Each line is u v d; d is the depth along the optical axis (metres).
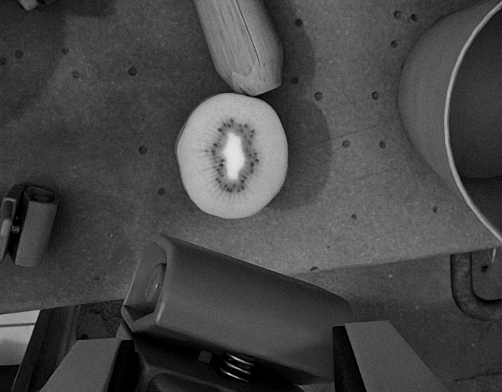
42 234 0.443
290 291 0.151
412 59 0.458
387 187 0.490
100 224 0.476
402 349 0.133
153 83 0.466
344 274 1.389
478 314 0.583
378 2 0.472
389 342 0.136
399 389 0.119
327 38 0.472
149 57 0.464
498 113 0.486
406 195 0.492
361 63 0.477
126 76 0.464
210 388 0.137
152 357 0.143
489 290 1.421
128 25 0.460
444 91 0.366
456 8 0.477
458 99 0.482
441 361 1.433
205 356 0.156
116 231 0.478
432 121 0.388
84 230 0.476
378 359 0.130
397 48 0.477
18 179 0.467
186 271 0.145
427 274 1.404
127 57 0.463
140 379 0.137
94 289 0.482
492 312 0.584
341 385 0.137
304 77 0.475
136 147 0.471
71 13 0.456
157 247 0.168
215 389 0.138
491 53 0.479
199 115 0.434
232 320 0.144
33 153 0.466
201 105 0.434
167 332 0.146
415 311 1.413
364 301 1.401
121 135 0.469
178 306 0.142
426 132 0.406
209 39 0.444
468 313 0.584
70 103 0.463
